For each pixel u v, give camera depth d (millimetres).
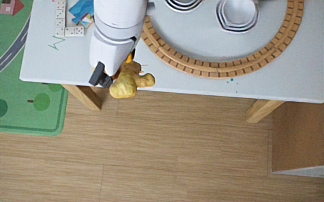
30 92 1495
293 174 1341
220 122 1440
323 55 883
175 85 881
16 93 1497
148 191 1391
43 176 1420
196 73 877
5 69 1523
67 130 1457
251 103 1452
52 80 898
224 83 877
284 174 1385
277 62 884
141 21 523
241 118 1440
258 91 870
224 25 854
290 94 865
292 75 875
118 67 624
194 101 1463
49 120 1465
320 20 904
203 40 905
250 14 856
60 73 900
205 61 883
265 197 1368
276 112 1354
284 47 882
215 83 878
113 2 457
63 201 1395
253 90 871
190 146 1423
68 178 1414
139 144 1433
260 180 1383
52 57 911
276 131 1333
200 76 876
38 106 1480
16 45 1545
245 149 1412
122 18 488
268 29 904
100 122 1459
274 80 874
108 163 1421
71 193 1401
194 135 1432
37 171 1425
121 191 1395
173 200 1380
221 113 1448
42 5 944
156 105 1466
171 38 909
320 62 880
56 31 918
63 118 1467
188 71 879
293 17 894
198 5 864
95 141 1443
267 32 903
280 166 1246
